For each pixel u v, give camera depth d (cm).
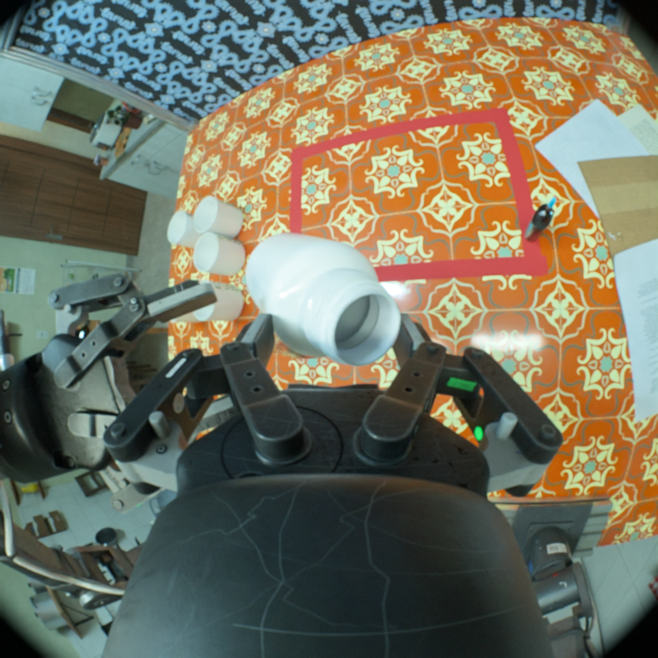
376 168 48.0
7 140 110.8
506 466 6.2
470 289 40.7
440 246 43.0
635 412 25.7
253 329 13.3
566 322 33.1
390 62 45.5
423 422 7.4
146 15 30.3
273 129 60.4
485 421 8.7
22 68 43.4
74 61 33.8
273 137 60.2
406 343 12.6
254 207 62.1
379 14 38.8
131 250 257.4
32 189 148.4
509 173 36.6
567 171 31.3
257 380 8.5
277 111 60.0
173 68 50.6
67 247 203.9
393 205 46.7
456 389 10.8
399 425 6.2
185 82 57.3
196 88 60.9
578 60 24.9
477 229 39.9
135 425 6.9
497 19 31.8
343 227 51.3
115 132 125.4
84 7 19.6
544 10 23.3
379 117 47.4
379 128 47.5
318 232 53.8
